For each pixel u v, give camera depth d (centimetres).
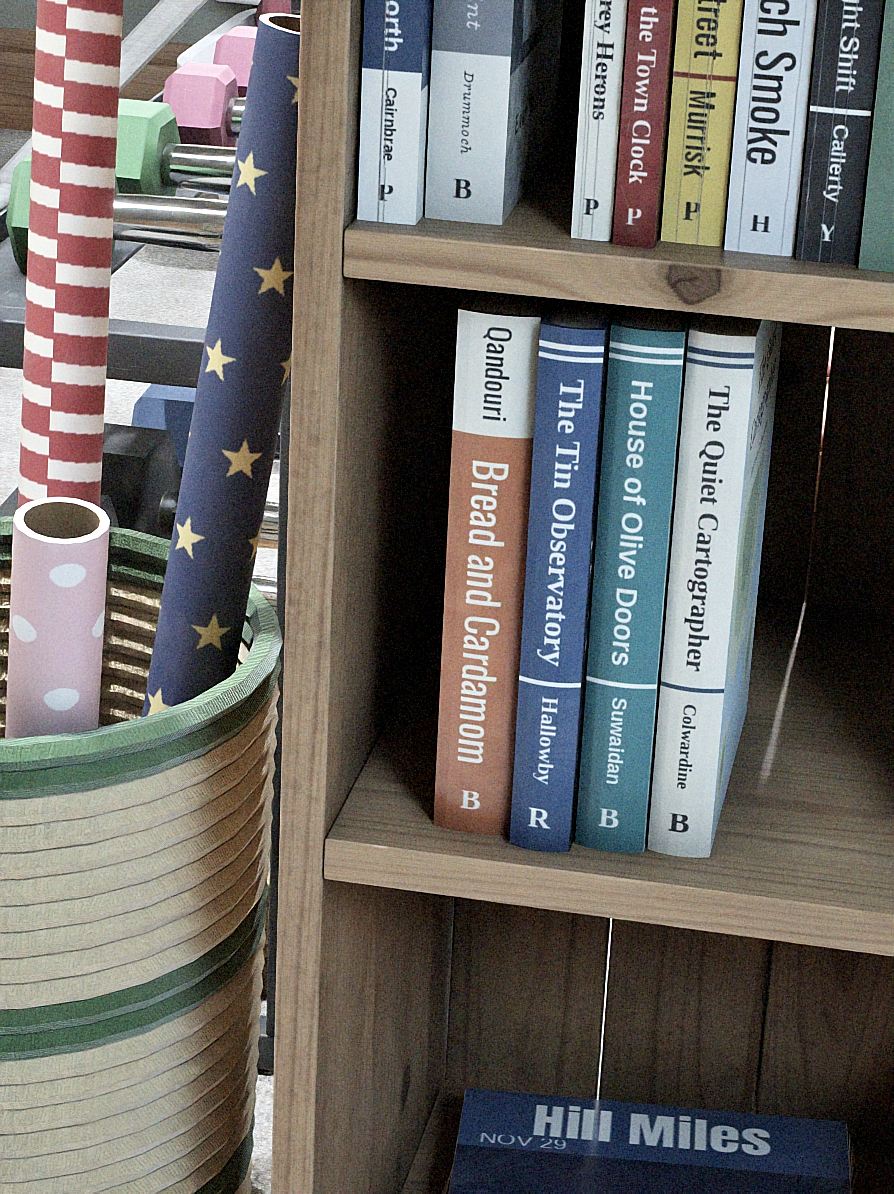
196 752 134.8
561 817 124.8
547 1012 164.8
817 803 130.8
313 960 128.0
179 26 351.3
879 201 112.0
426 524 141.2
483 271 114.6
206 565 139.7
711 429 118.1
